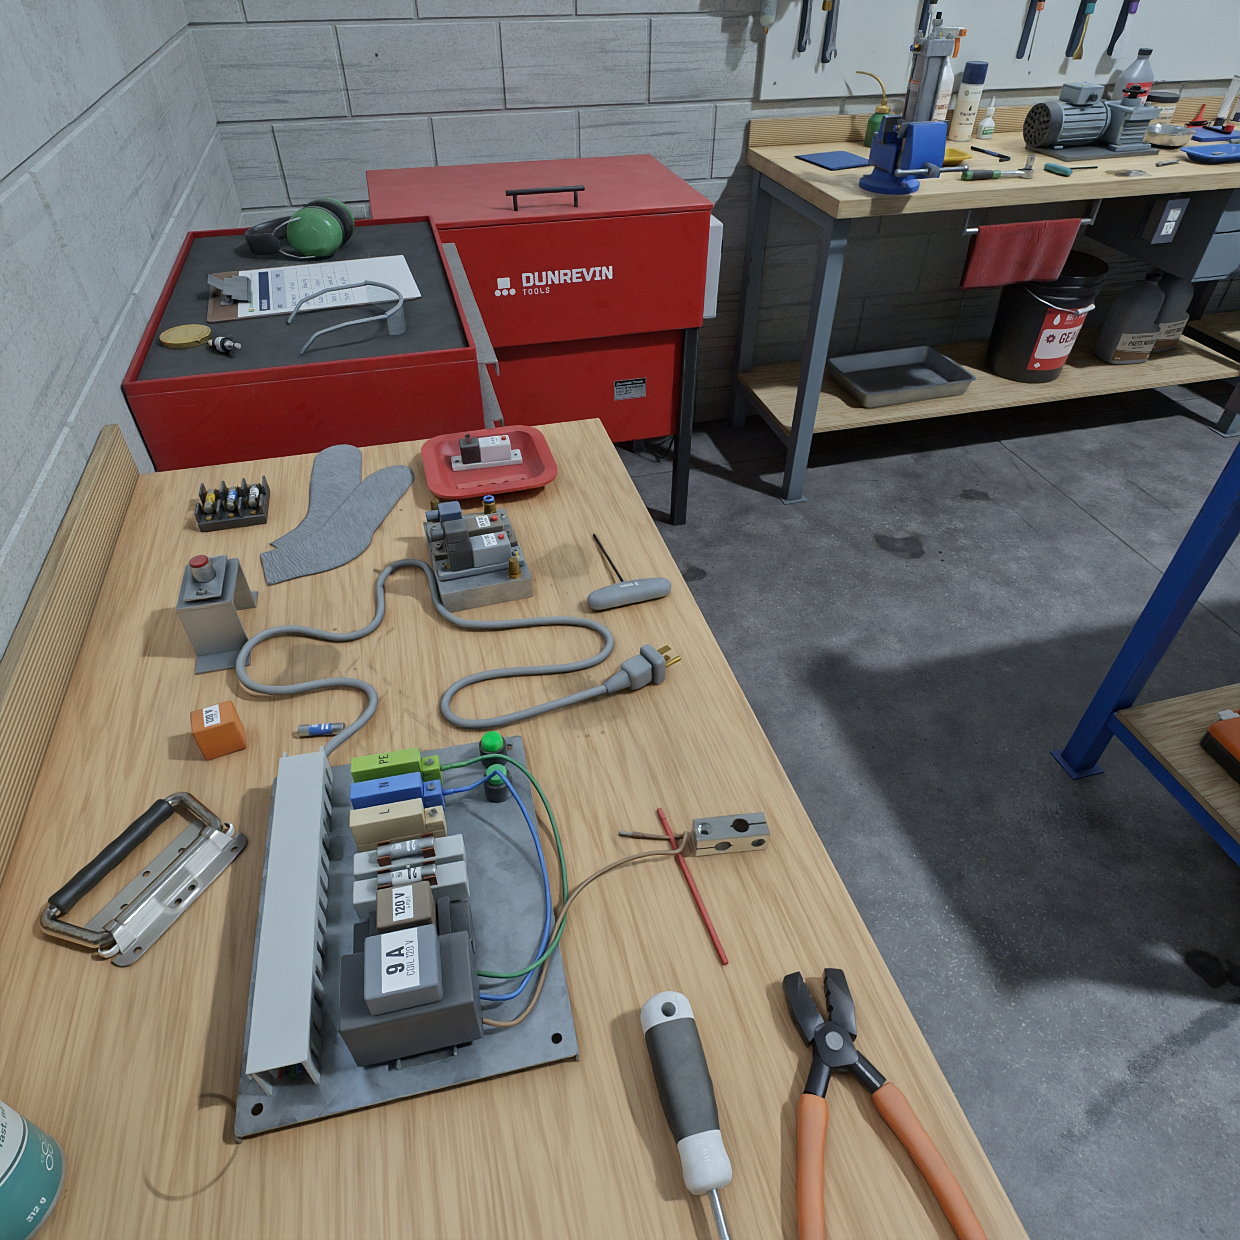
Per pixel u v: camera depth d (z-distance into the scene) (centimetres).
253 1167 45.8
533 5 207.4
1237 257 245.9
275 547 90.1
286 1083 48.0
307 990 48.4
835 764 180.7
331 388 112.1
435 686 74.1
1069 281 251.6
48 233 91.5
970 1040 136.7
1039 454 283.6
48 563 76.3
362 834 57.2
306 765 61.1
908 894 156.9
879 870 160.8
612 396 218.4
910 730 188.2
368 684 72.9
